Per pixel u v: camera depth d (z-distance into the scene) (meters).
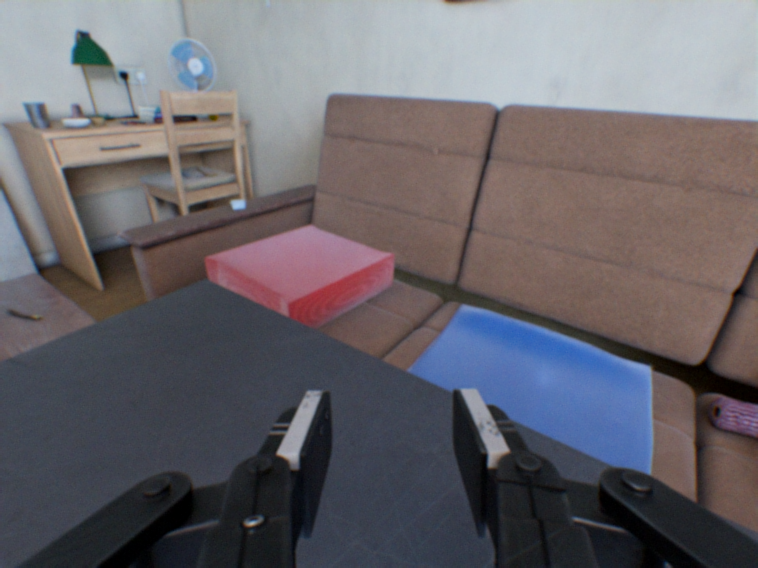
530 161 0.994
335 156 1.342
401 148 1.198
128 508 0.069
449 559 0.221
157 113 1.927
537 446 0.292
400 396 0.334
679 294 0.859
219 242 1.185
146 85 2.237
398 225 1.241
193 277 1.149
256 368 0.360
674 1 1.074
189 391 0.331
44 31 1.820
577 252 0.965
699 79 1.104
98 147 1.695
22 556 0.214
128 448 0.278
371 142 1.259
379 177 1.254
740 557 0.056
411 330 1.031
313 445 0.095
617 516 0.069
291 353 0.381
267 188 2.424
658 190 0.853
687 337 0.862
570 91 1.299
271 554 0.053
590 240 0.942
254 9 1.954
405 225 1.227
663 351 0.895
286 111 2.087
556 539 0.054
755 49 1.019
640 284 0.897
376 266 1.094
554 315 1.019
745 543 0.058
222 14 2.095
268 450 0.095
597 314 0.957
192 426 0.298
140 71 2.183
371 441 0.291
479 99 1.481
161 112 1.941
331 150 1.348
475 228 1.107
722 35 1.045
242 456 0.276
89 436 0.286
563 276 0.988
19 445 0.277
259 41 2.013
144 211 2.442
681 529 0.061
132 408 0.312
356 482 0.261
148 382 0.338
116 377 0.342
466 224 1.131
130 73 2.148
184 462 0.270
